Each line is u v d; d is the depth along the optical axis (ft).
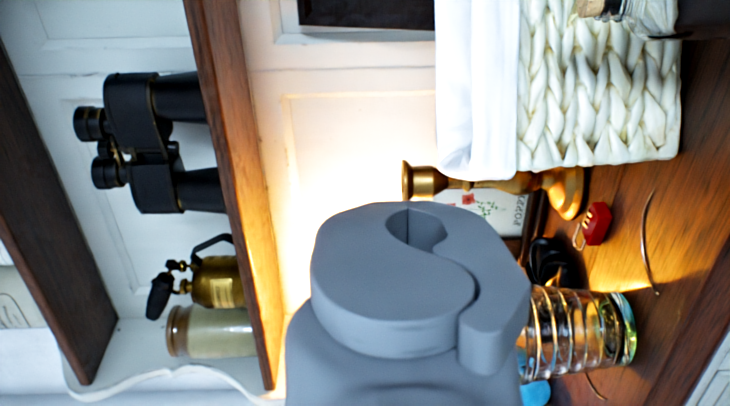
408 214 0.749
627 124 1.205
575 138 1.205
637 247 1.433
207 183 2.171
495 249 0.573
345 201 2.682
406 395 0.405
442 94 1.640
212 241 2.450
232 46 1.973
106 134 2.065
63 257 2.566
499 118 1.163
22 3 2.070
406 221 0.748
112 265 2.884
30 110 2.338
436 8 1.629
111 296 3.024
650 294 1.373
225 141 1.878
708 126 1.130
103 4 2.099
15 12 2.087
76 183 2.566
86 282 2.774
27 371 3.638
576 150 1.200
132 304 3.065
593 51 1.182
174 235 2.800
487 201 2.203
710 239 1.132
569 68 1.182
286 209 2.674
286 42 2.177
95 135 2.042
